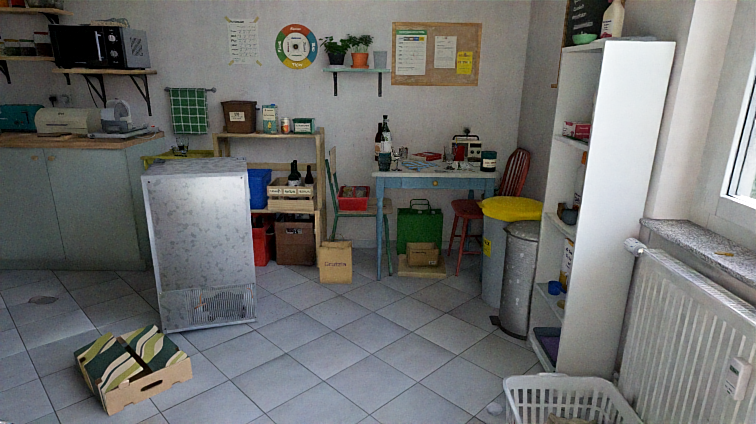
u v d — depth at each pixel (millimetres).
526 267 2314
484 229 2738
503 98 3350
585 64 1961
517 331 2426
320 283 3051
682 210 1712
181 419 1849
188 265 2348
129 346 2270
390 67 3292
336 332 2479
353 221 3634
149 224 2238
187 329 2439
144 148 3151
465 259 3480
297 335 2445
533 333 2343
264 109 3181
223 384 2057
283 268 3280
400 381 2090
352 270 3261
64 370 2144
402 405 1939
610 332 1909
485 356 2284
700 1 1505
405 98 3354
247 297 2484
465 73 3288
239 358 2244
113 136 2981
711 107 1603
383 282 3078
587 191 1734
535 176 3021
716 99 1585
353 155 3479
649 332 1544
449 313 2690
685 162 1659
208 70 3306
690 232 1578
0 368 2155
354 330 2499
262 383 2066
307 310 2704
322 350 2315
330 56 3133
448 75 3294
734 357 1150
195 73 3313
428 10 3181
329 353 2291
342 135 3436
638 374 1612
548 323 2326
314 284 3037
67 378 2089
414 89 3335
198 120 3344
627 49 1586
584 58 1954
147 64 3229
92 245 3091
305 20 3204
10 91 3360
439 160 3255
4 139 2887
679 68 1579
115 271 3201
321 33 3228
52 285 2985
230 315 2517
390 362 2226
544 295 2138
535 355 2298
